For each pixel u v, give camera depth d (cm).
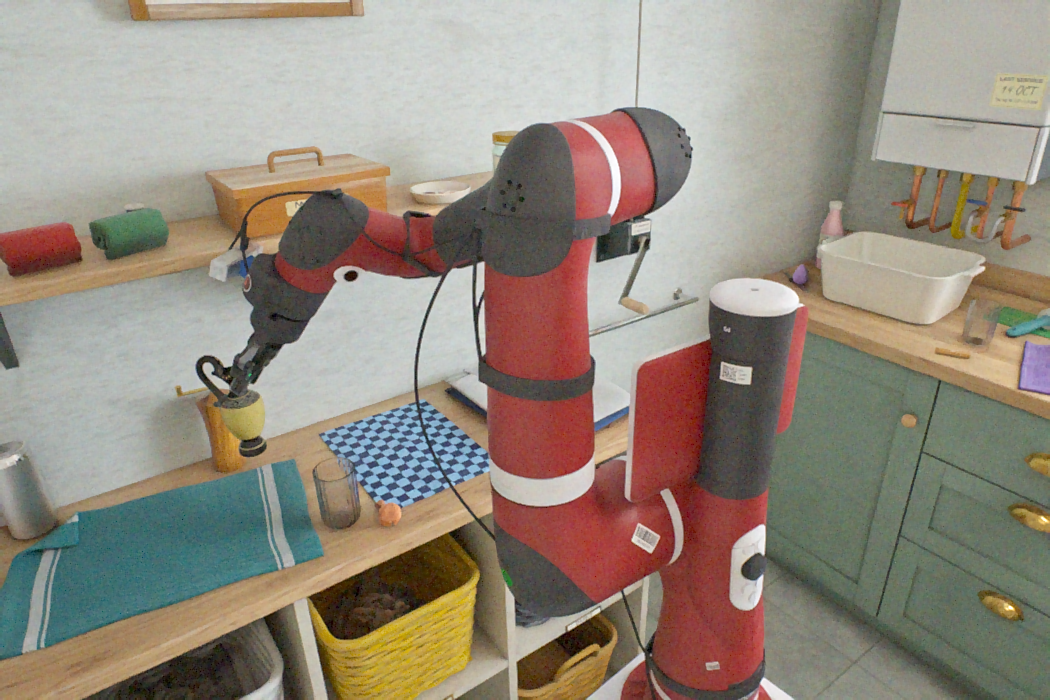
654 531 74.6
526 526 67.3
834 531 197.9
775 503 213.5
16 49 94.8
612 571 72.1
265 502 117.6
